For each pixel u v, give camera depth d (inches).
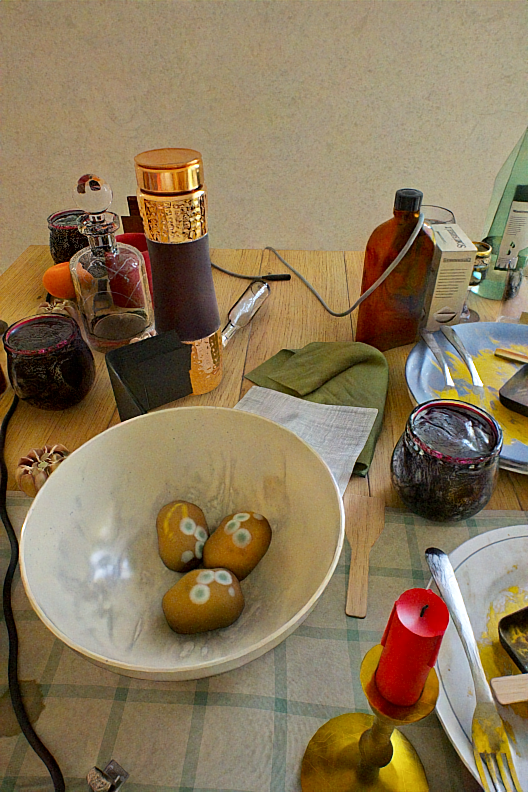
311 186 48.25
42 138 47.12
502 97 42.87
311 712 15.56
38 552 15.97
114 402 26.41
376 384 26.10
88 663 16.69
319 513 17.62
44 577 15.63
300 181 48.03
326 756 14.38
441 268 27.12
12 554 19.45
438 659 15.87
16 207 51.27
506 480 22.32
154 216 21.22
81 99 44.94
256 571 18.53
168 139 46.50
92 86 44.26
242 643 16.02
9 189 50.21
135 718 15.48
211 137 46.17
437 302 28.36
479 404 23.97
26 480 20.95
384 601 18.19
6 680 16.32
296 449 18.69
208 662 12.65
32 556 15.57
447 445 18.82
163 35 41.69
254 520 18.23
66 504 17.73
